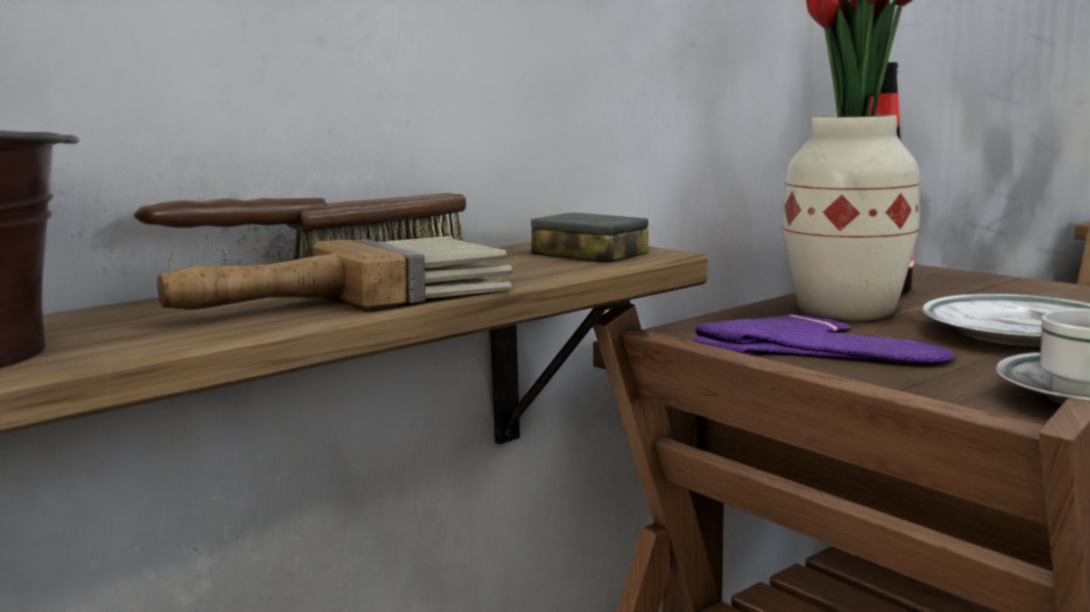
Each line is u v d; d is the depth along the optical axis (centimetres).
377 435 91.2
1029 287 124.6
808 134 126.5
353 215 80.3
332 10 82.2
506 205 96.9
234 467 82.6
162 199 75.5
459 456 97.7
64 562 74.8
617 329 89.0
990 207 160.6
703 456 90.0
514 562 104.6
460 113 91.9
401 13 86.4
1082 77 175.4
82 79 70.7
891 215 104.3
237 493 83.1
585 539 111.0
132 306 72.9
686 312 116.4
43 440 72.6
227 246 79.4
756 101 118.9
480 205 94.9
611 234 85.9
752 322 102.2
